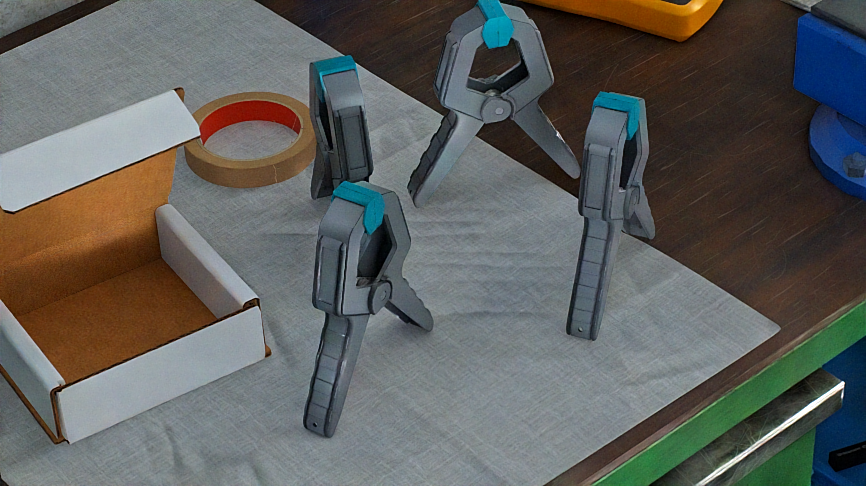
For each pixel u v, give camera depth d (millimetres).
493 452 1335
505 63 1685
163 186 1456
